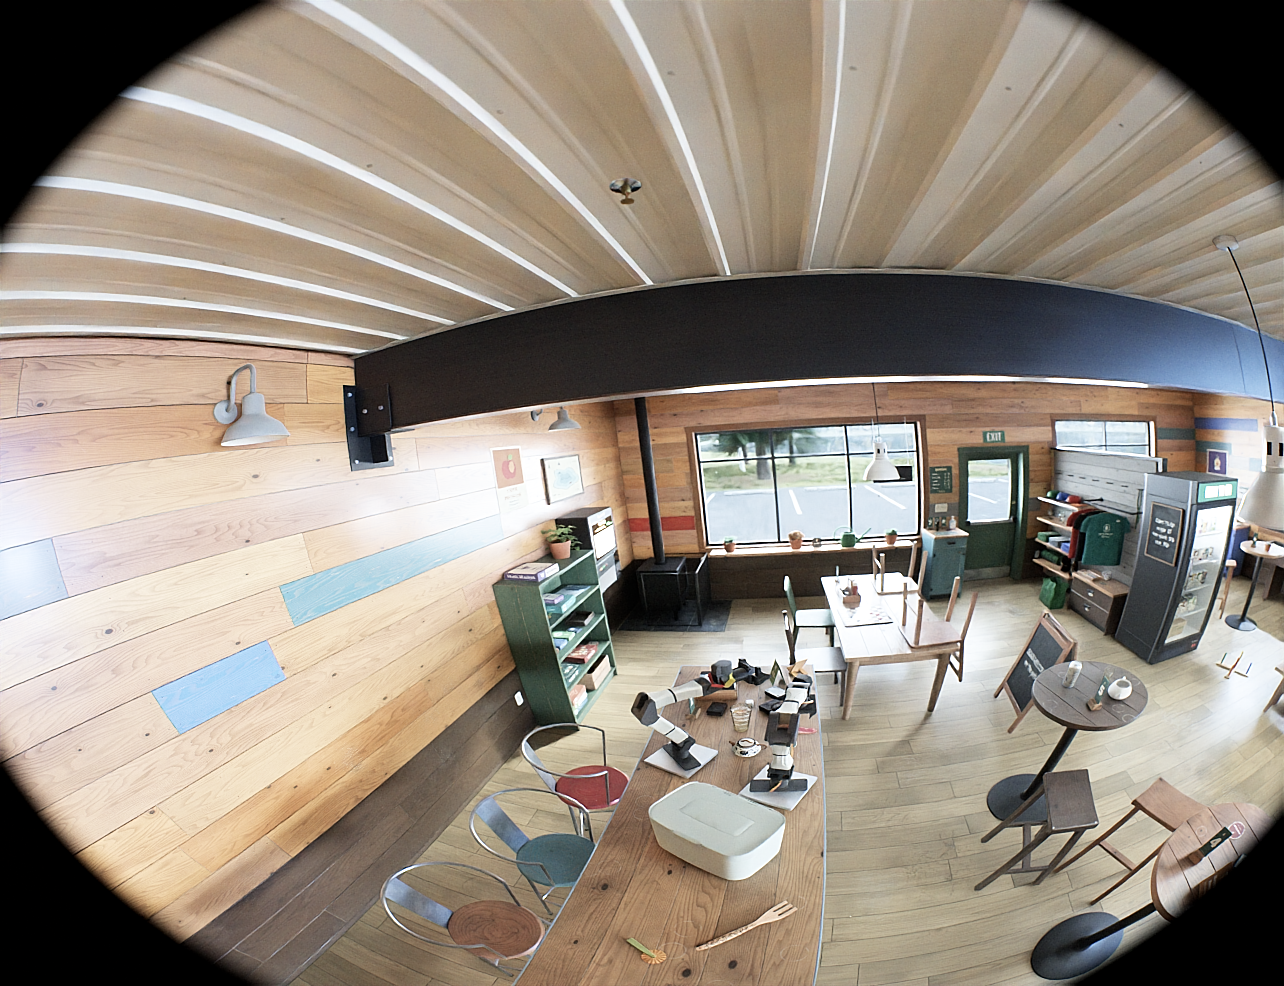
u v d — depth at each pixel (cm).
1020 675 240.8
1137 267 77.0
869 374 140.2
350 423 183.0
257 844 70.6
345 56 16.4
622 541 562.6
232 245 55.9
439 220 76.7
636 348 155.0
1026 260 101.0
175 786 56.2
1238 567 266.8
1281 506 38.3
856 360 140.1
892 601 354.3
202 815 58.0
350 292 108.4
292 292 94.2
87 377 56.0
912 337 133.8
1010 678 253.5
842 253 118.9
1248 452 252.6
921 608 258.7
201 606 101.4
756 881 80.2
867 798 191.9
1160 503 231.6
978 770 187.7
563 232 98.1
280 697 123.2
